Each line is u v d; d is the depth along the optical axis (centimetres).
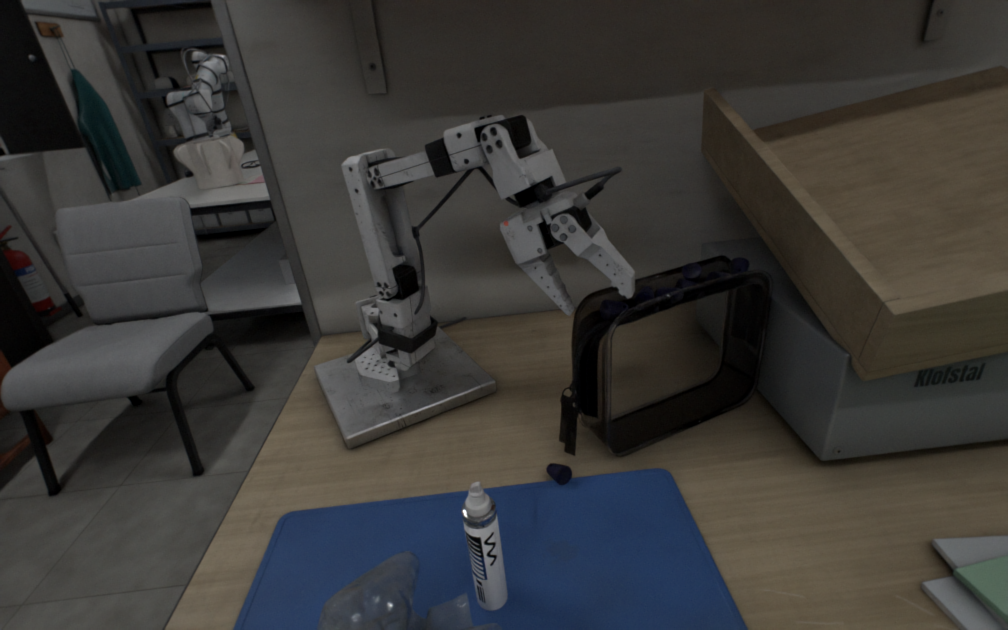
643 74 64.8
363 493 47.5
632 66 64.3
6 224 298.5
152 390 174.9
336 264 72.9
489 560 33.7
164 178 452.3
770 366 51.1
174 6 401.8
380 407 56.6
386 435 54.8
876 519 40.3
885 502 41.7
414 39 61.2
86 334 191.4
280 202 68.2
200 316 200.4
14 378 165.1
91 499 177.4
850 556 37.7
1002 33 65.7
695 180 71.3
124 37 419.8
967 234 44.2
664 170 70.4
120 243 195.3
